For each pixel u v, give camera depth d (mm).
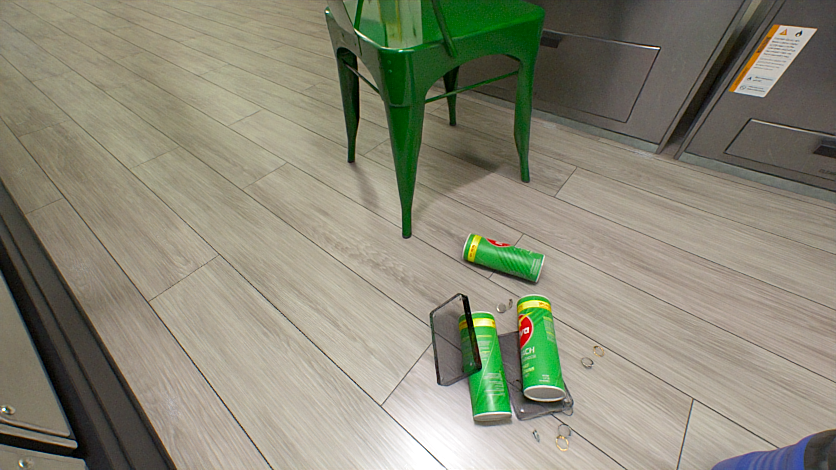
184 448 574
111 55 1938
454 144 1164
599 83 1047
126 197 1050
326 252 858
